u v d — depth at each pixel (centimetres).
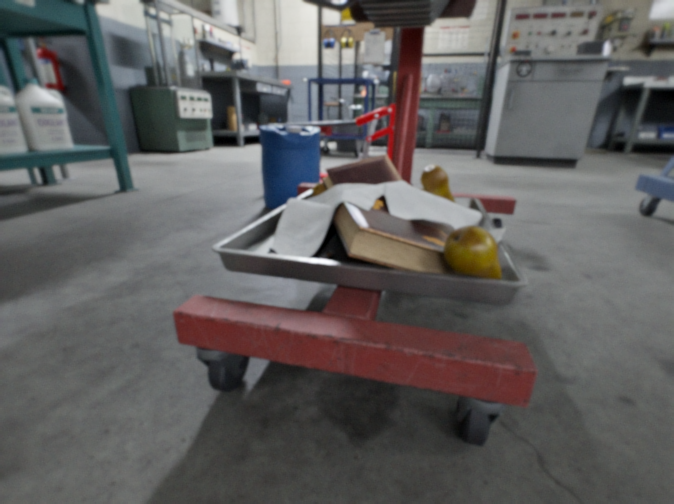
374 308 48.3
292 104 604.6
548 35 313.5
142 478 38.0
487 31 501.3
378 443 42.7
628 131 486.6
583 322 69.7
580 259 102.2
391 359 37.2
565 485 38.2
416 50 99.9
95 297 75.3
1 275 84.5
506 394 35.3
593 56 275.9
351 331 39.2
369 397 49.7
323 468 39.5
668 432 45.1
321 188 80.1
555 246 112.6
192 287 80.6
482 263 39.3
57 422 44.6
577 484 38.3
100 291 77.9
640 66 474.6
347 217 47.4
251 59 572.9
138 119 355.9
